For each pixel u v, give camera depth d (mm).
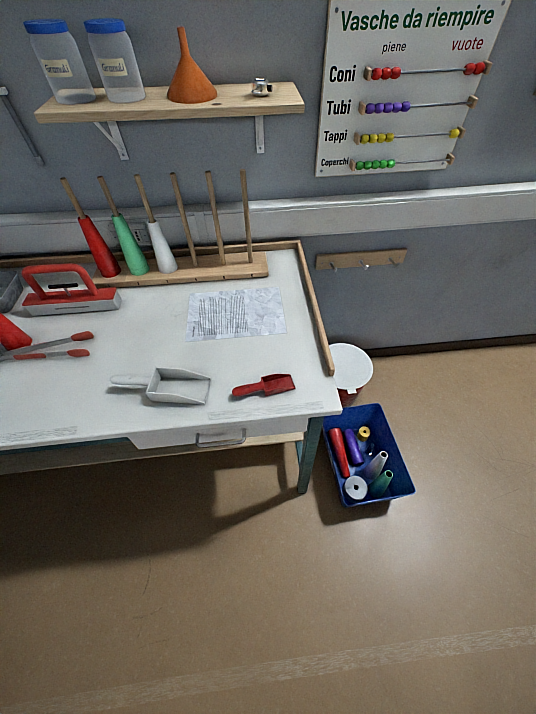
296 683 1092
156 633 1174
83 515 1420
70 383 831
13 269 1133
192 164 1017
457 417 1697
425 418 1695
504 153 1098
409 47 847
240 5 766
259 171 1054
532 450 1584
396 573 1277
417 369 1893
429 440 1619
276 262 1148
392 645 1148
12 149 939
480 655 1133
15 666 1129
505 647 1146
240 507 1431
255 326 950
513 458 1560
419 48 851
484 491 1466
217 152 998
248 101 773
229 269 1083
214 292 1048
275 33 808
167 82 858
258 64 849
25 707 1070
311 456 1092
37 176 1000
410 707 1058
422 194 1140
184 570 1290
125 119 748
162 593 1245
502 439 1620
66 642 1164
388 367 1904
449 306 1677
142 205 1100
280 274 1105
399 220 1184
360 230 1203
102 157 977
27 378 842
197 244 1237
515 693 1078
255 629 1177
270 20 790
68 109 739
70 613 1213
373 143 1015
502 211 1204
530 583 1257
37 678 1110
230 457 1573
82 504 1448
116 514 1420
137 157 986
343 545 1337
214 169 1035
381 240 1313
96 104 763
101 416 771
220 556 1317
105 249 1001
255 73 862
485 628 1176
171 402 793
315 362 866
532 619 1192
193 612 1209
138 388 819
